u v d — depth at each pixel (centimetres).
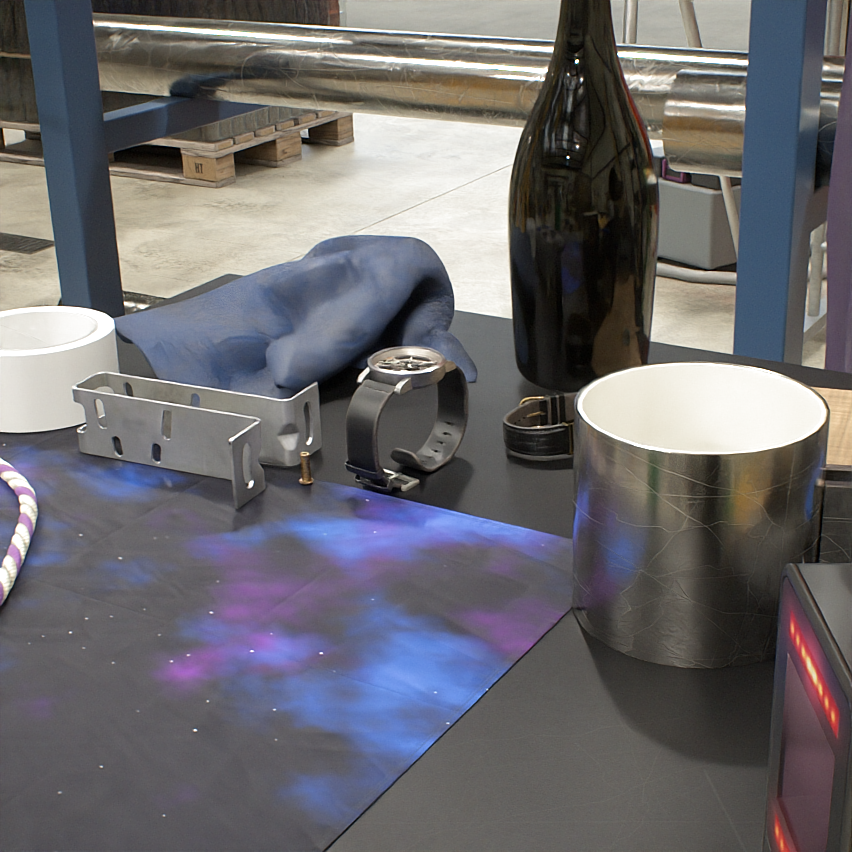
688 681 63.4
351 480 83.2
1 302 381.9
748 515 61.6
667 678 63.7
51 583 72.9
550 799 56.2
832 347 127.4
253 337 97.0
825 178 138.4
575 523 67.1
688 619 63.5
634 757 58.5
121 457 86.3
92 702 63.1
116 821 55.6
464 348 102.6
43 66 174.2
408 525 77.6
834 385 94.3
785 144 131.6
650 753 58.8
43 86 175.3
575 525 67.1
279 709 62.2
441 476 83.3
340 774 57.9
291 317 99.7
